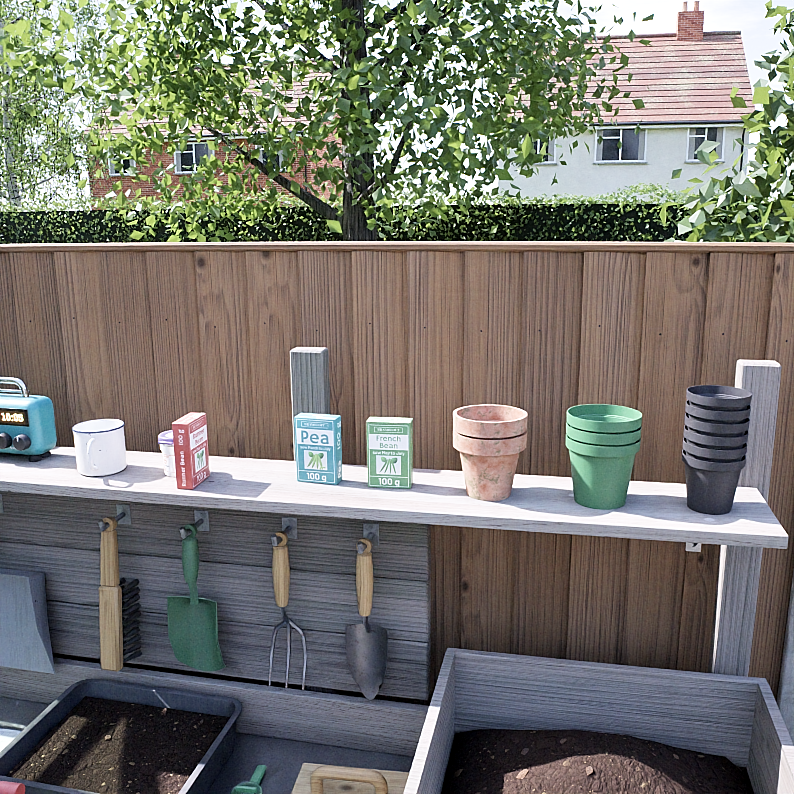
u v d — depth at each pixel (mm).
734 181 3938
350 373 1457
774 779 1109
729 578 1290
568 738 1191
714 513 1135
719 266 1275
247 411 1518
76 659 1737
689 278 1294
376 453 1252
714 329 1298
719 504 1130
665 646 1444
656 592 1423
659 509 1159
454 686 1347
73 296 1536
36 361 1587
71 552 1516
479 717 1352
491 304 1370
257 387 1493
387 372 1438
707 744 1275
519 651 1501
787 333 1277
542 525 1127
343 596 1411
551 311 1351
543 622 1482
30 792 1243
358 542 1296
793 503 1340
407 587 1380
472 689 1343
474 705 1349
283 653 1465
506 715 1341
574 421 1147
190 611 1452
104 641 1432
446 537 1487
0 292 1573
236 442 1534
